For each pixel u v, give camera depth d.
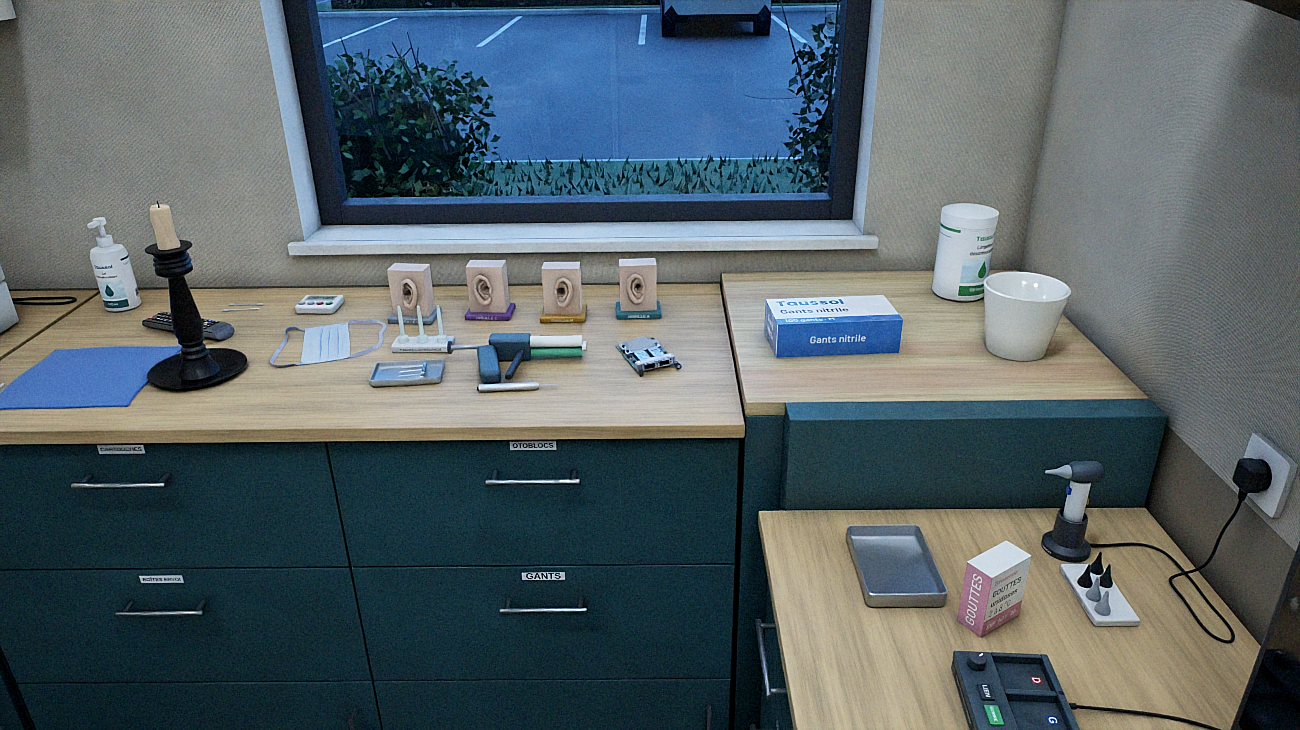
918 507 1.470
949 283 1.806
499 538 1.561
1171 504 1.412
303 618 1.640
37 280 2.010
